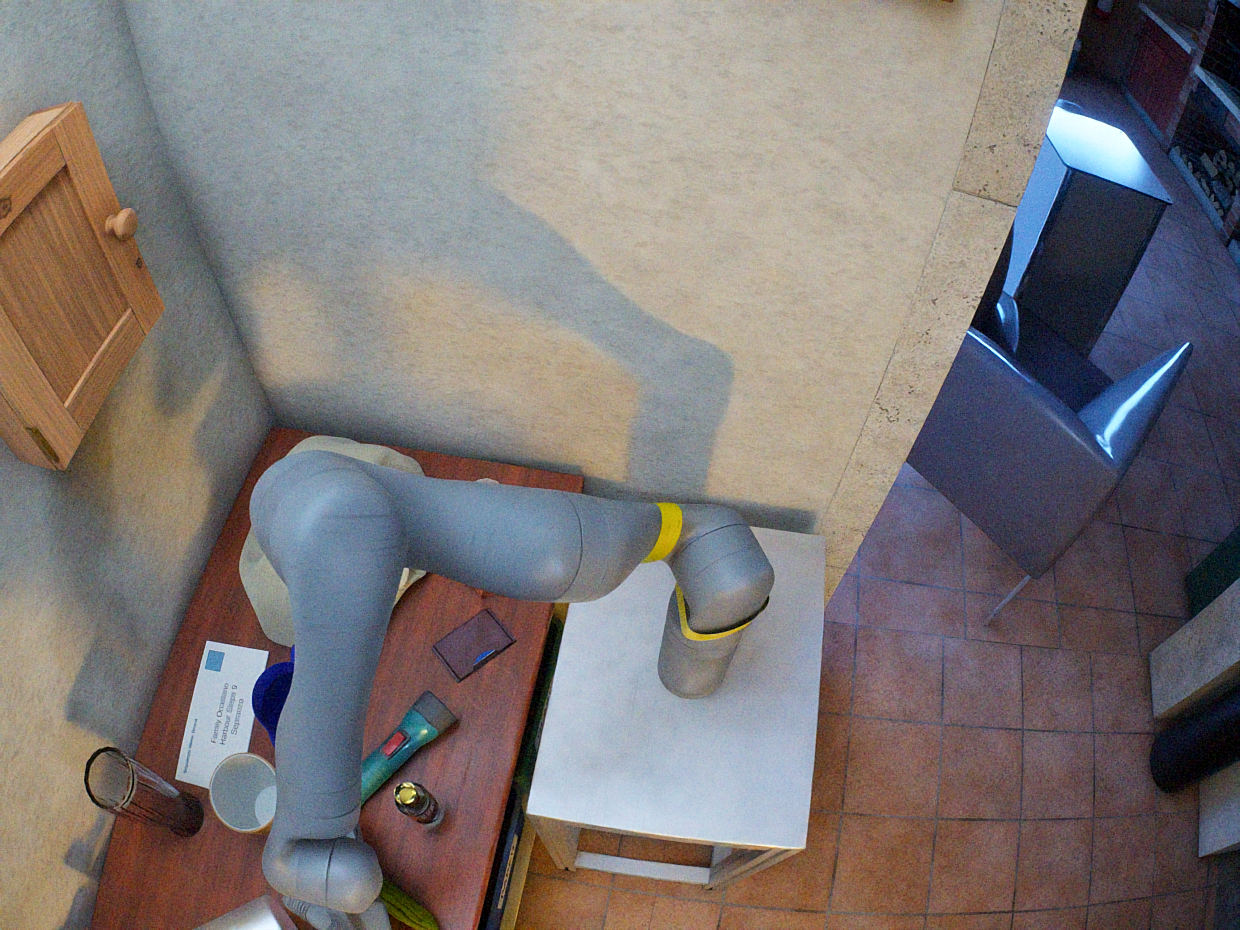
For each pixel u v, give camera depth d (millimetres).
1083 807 1563
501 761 922
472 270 897
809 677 1004
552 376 1032
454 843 857
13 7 428
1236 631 1377
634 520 655
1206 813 1459
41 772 674
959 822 1578
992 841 1540
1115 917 1366
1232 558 1683
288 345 1074
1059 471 1406
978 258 729
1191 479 2172
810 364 921
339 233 876
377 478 535
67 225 564
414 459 1186
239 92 707
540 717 1425
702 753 945
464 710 960
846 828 1589
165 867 794
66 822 712
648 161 731
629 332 938
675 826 889
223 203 853
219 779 789
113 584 839
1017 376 1420
